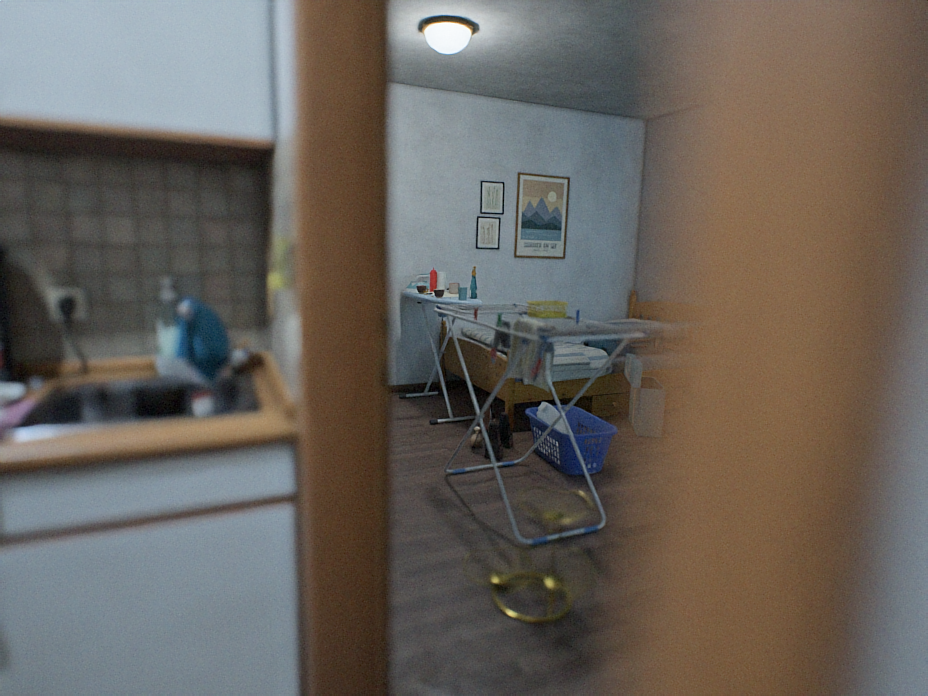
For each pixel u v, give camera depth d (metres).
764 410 0.143
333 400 0.982
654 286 5.322
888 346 0.118
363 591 1.065
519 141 4.822
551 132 4.933
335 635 1.056
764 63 0.138
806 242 0.130
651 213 5.315
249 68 1.210
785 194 0.135
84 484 1.003
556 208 5.068
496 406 4.364
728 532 0.155
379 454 1.034
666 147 5.102
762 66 0.139
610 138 5.190
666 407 0.182
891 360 0.119
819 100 0.126
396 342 4.663
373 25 0.908
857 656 0.132
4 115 1.056
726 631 0.157
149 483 1.046
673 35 3.255
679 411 0.171
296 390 1.118
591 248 5.301
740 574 0.152
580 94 4.516
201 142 1.225
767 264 0.140
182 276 1.532
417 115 4.429
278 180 1.262
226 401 1.460
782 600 0.140
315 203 0.916
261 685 1.199
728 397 0.153
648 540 0.193
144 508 1.049
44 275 1.406
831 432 0.127
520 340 2.660
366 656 1.090
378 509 1.050
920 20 0.108
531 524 2.493
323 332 0.956
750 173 0.143
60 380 1.410
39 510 0.981
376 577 1.072
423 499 2.716
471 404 4.404
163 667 1.110
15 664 1.004
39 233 1.388
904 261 0.115
